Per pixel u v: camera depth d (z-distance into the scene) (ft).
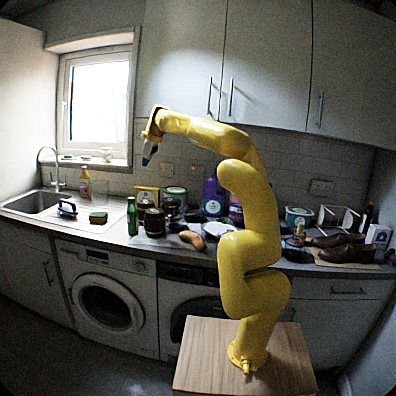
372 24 2.425
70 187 5.266
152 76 3.271
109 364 3.851
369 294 2.882
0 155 3.883
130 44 4.719
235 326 2.373
